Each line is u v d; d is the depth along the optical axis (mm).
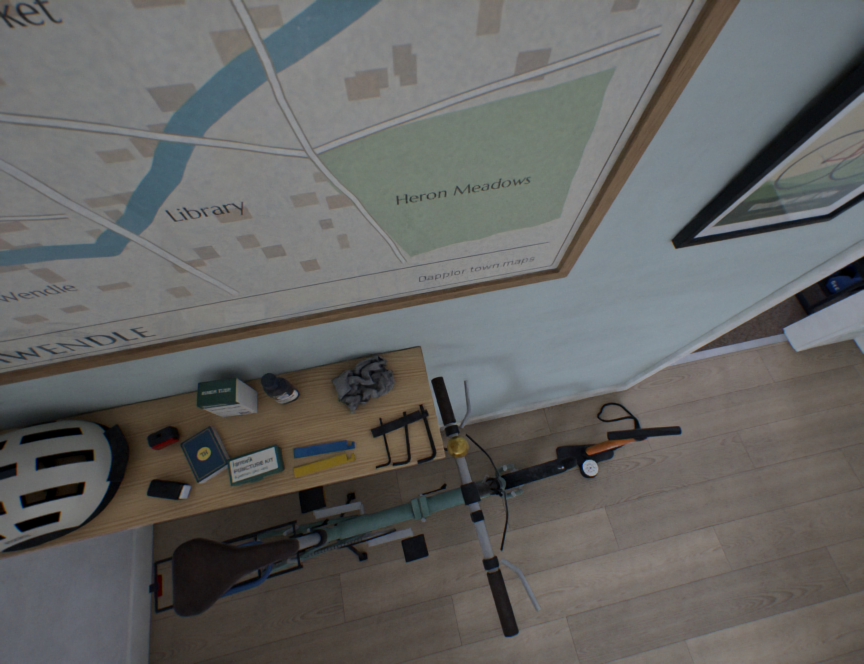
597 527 1839
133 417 836
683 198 598
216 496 783
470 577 1755
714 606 1735
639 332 1212
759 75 419
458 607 1713
